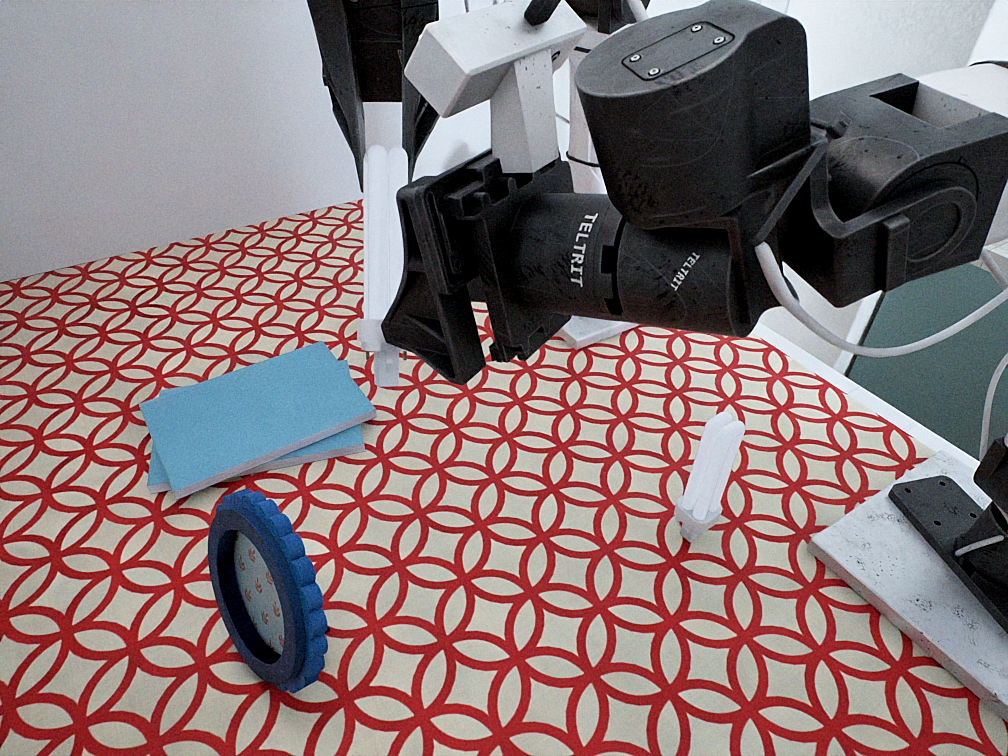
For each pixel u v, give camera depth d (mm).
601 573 593
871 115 260
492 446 710
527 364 820
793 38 208
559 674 521
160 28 869
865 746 486
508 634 546
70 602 558
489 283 305
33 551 596
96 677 510
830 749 484
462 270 309
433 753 475
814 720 499
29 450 689
